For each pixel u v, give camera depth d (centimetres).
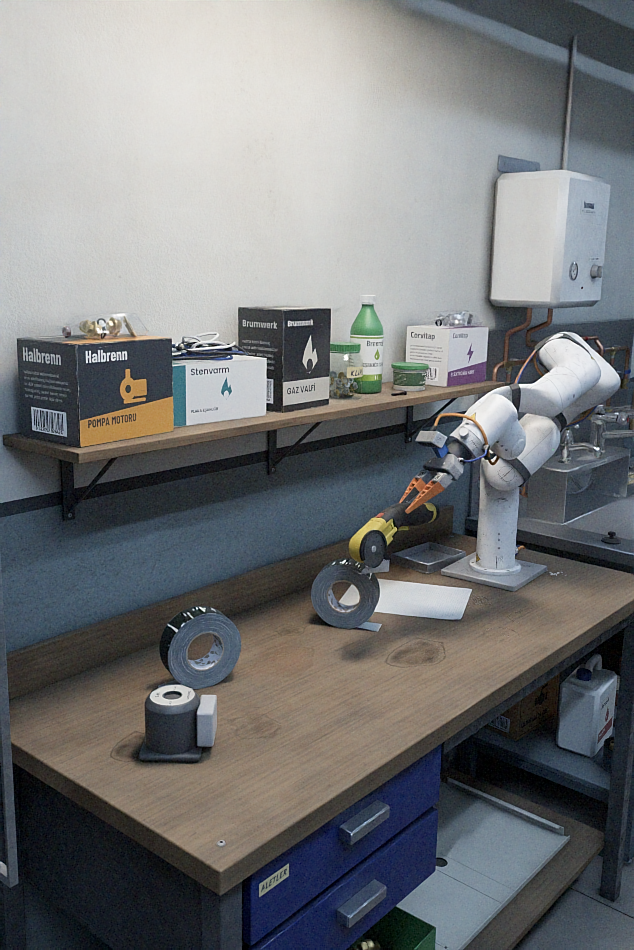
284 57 186.8
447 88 231.3
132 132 161.6
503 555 223.1
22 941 163.4
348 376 195.4
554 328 294.9
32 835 157.0
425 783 155.1
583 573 229.9
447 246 242.5
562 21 269.6
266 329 177.6
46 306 153.9
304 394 182.9
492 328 267.0
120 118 159.3
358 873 143.2
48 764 138.4
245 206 184.9
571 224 246.2
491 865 229.8
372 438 230.4
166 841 121.1
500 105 251.3
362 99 207.2
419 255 233.5
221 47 173.9
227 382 167.4
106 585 172.9
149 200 166.7
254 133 183.7
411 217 228.3
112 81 157.0
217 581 195.7
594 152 298.6
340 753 142.7
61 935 178.2
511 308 273.6
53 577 163.5
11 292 148.7
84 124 154.1
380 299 223.9
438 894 218.9
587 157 295.5
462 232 246.9
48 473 159.3
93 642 170.2
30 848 158.2
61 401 142.4
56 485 161.0
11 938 161.5
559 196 242.1
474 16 235.3
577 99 284.2
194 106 171.2
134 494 174.6
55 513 161.7
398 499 243.6
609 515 291.3
